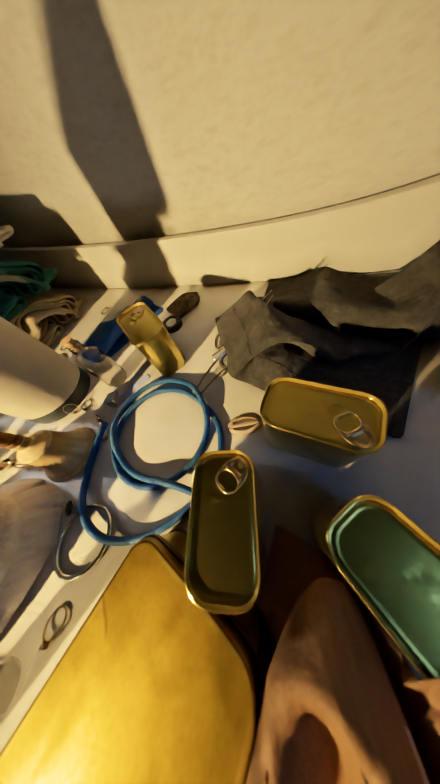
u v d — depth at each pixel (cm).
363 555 12.4
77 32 26.9
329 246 32.1
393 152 26.1
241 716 12.0
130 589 15.5
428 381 23.7
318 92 24.3
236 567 13.5
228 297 40.2
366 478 20.7
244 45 23.7
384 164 26.8
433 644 10.8
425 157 26.1
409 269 26.2
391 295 26.4
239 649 12.9
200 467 17.2
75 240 47.7
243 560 13.6
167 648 13.7
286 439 18.9
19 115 34.1
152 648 13.9
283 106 25.3
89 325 47.6
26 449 25.3
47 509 26.2
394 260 31.9
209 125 27.7
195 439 27.2
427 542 12.2
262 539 17.0
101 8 25.4
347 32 22.2
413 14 21.5
